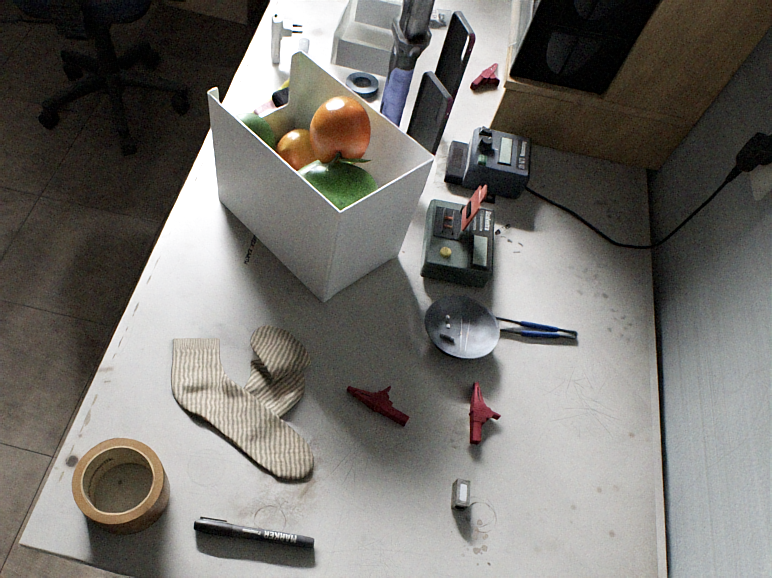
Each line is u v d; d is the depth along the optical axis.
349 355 0.707
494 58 0.989
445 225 0.760
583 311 0.756
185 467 0.634
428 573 0.596
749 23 0.676
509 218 0.823
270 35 0.985
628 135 0.844
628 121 0.826
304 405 0.674
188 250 0.767
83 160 1.881
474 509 0.629
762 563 0.512
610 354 0.728
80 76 2.037
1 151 1.881
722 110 0.747
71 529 0.598
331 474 0.639
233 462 0.639
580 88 0.814
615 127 0.838
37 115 1.965
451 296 0.720
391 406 0.664
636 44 0.735
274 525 0.610
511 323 0.741
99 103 2.008
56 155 1.885
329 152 0.619
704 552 0.587
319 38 0.988
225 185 0.766
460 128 0.903
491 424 0.676
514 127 0.878
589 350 0.729
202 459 0.639
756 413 0.563
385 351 0.713
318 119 0.611
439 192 0.839
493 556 0.607
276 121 0.769
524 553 0.610
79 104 1.999
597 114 0.828
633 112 0.813
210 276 0.750
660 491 0.649
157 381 0.679
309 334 0.718
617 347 0.733
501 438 0.668
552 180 0.862
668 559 0.640
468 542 0.613
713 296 0.675
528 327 0.740
